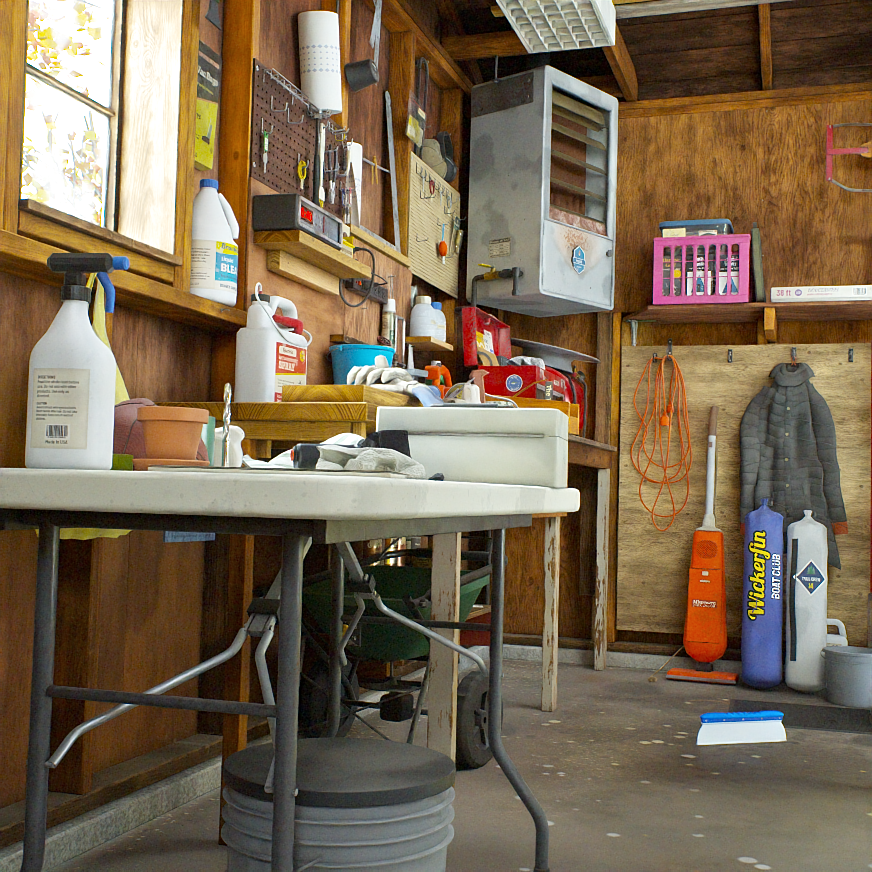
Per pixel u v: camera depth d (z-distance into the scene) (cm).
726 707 406.9
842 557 470.0
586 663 497.5
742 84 503.4
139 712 268.9
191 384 289.5
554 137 468.0
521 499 179.6
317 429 233.6
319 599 302.6
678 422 490.2
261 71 303.5
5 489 128.7
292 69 343.5
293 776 131.5
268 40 328.3
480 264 448.2
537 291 443.6
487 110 464.5
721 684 457.1
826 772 313.9
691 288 463.3
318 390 236.7
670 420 488.1
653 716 386.0
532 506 186.8
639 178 505.0
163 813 255.5
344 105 358.9
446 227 457.9
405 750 161.0
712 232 464.0
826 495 463.3
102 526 140.5
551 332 523.4
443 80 468.1
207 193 277.7
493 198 460.3
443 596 281.8
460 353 510.3
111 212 268.2
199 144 285.6
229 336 297.5
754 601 447.0
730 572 483.1
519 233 450.4
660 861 232.7
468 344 426.1
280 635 132.2
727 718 346.2
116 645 259.7
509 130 456.7
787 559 450.7
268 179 307.9
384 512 122.2
